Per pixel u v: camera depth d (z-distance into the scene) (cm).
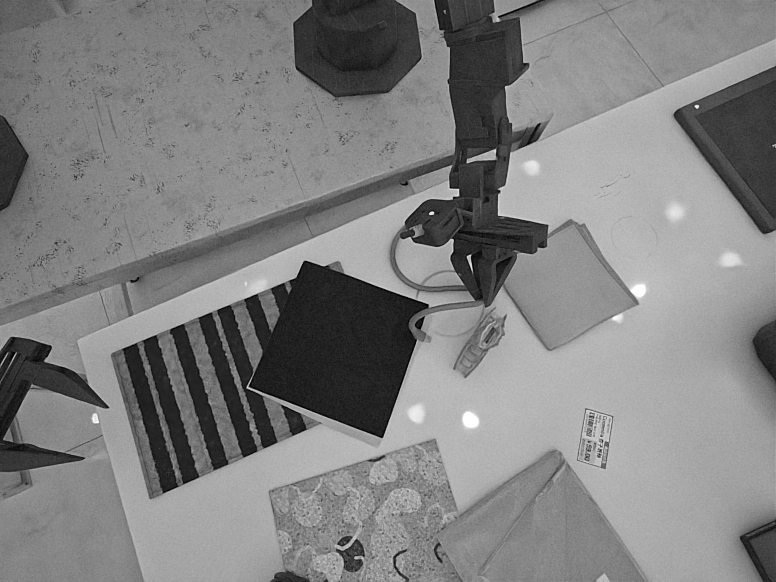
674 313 61.5
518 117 65.9
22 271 59.9
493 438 57.2
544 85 179.1
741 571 52.8
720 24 186.8
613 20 187.8
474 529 53.2
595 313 60.1
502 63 39.1
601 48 183.9
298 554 53.5
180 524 54.7
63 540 135.2
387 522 54.4
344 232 65.2
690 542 53.7
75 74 68.7
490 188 45.5
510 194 66.7
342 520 54.5
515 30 38.6
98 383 59.5
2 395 45.3
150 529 54.6
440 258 64.0
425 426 57.7
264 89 67.6
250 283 63.2
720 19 187.5
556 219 65.5
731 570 52.9
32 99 67.5
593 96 177.5
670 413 57.9
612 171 67.6
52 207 62.5
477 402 58.4
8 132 64.8
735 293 62.2
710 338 60.5
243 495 55.6
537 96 66.9
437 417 57.9
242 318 61.4
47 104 67.2
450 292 62.6
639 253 63.9
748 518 54.4
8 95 67.7
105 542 135.0
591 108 176.0
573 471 55.6
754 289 62.3
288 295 62.0
